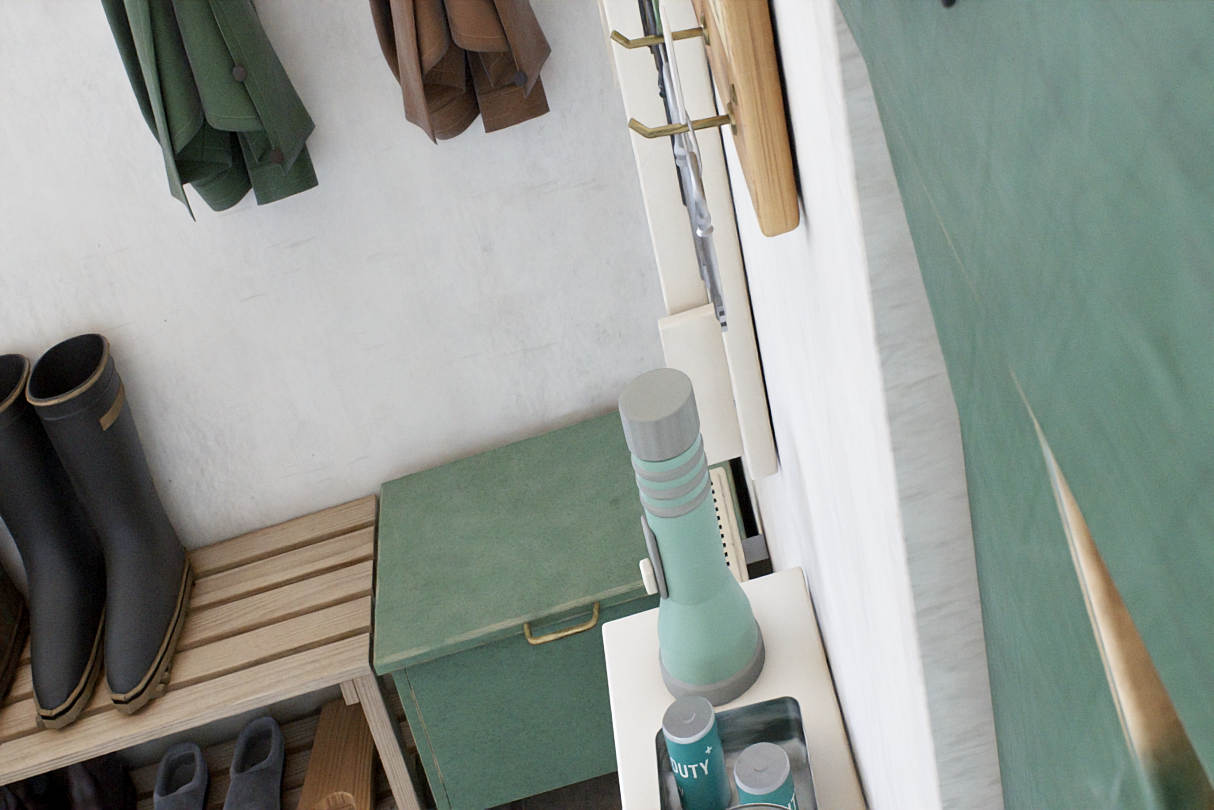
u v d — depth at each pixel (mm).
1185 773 261
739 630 1058
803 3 480
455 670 2230
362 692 2264
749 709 1014
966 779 566
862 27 376
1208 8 159
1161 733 263
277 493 2510
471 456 2459
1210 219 170
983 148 272
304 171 2155
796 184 617
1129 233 199
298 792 2584
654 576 1047
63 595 2352
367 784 2458
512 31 2019
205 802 2611
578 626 2131
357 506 2505
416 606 2237
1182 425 194
